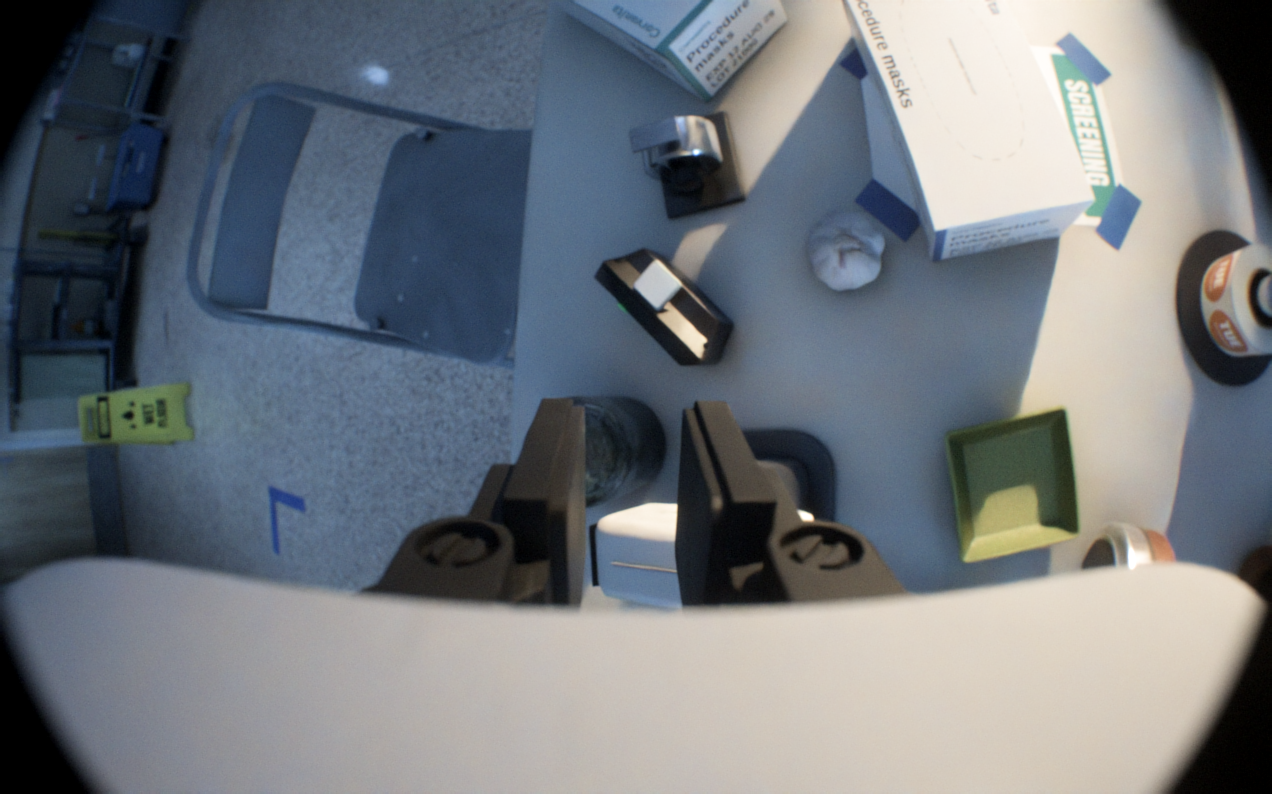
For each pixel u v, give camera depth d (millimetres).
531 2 1380
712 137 374
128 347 2881
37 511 2431
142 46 2536
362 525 1687
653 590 265
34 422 2427
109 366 2615
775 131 394
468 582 54
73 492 2732
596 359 462
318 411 1772
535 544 68
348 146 1711
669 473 438
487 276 867
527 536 67
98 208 2731
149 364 2637
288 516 1892
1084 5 272
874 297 370
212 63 2418
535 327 486
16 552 2222
